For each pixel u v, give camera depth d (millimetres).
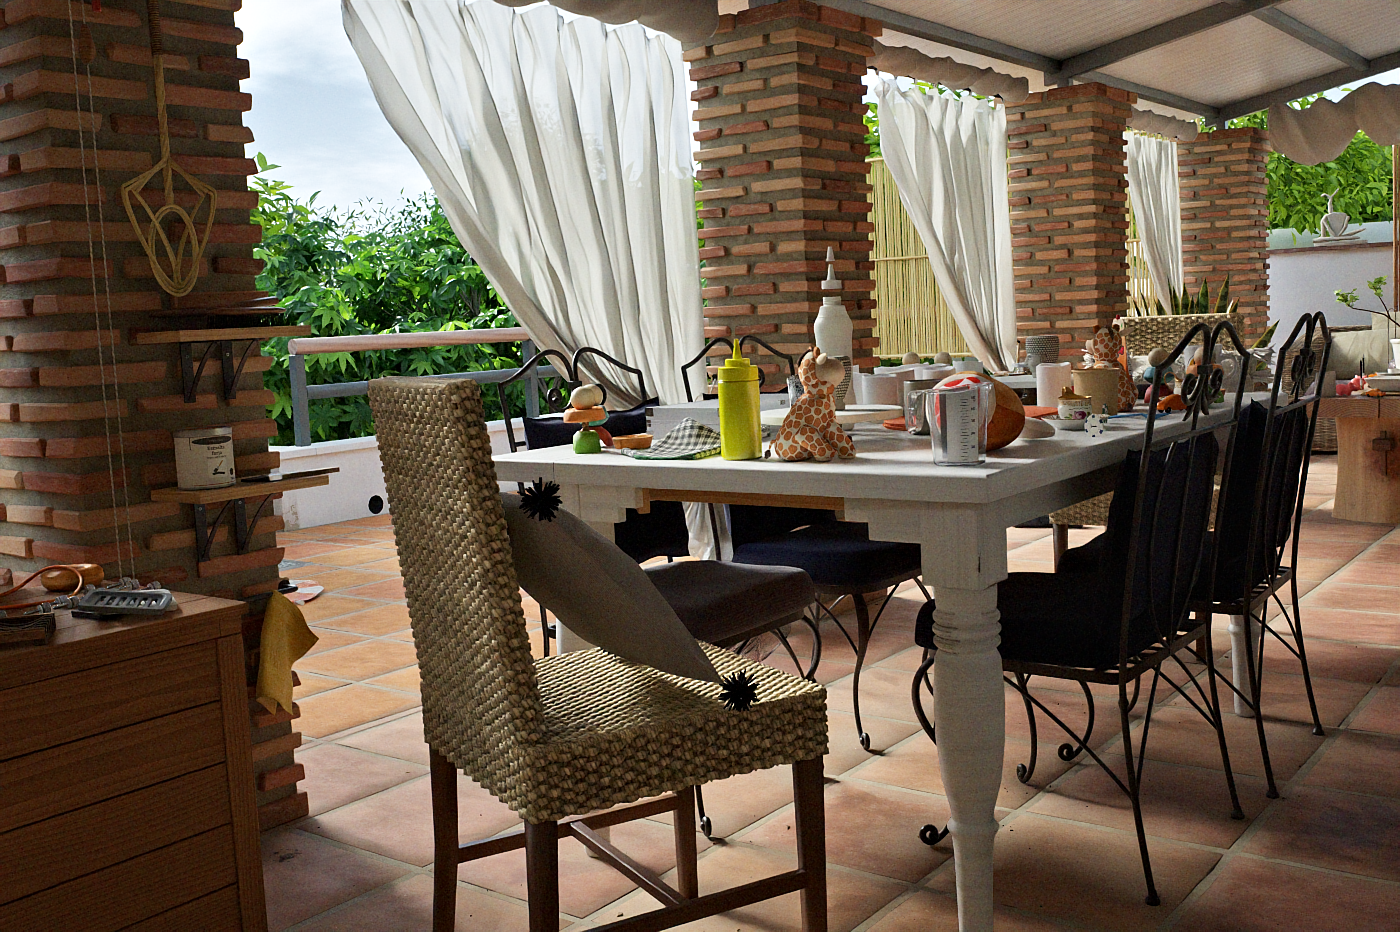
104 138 2523
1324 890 2275
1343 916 2176
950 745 2048
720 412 2309
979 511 1987
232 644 2150
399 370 8846
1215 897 2272
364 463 7623
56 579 2315
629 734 1810
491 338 8485
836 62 4503
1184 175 8445
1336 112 7920
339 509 7493
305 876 2562
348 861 2626
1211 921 2185
